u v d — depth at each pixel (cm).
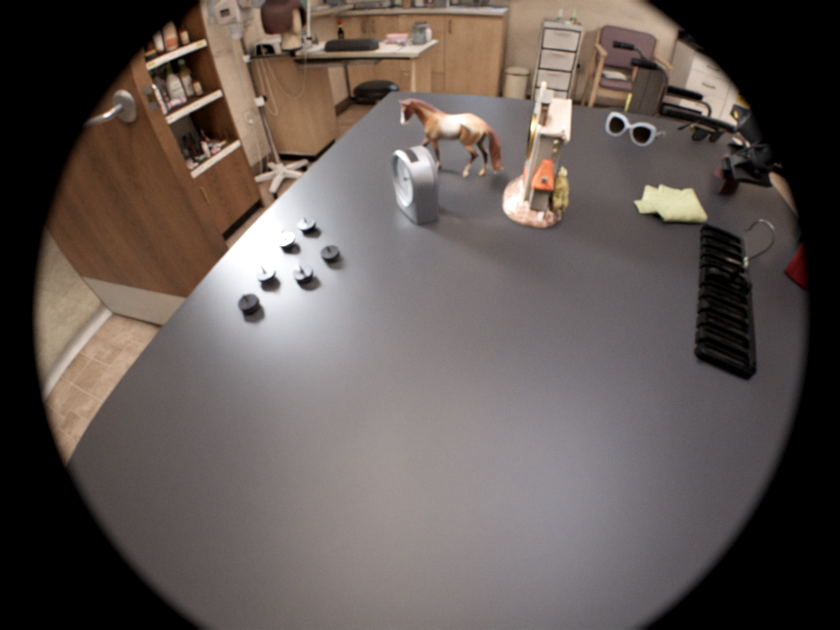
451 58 288.0
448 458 34.3
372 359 42.5
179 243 97.3
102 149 74.8
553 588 26.3
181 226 91.1
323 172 76.5
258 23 199.9
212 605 25.1
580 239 57.9
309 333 45.5
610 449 34.2
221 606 25.2
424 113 65.6
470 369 41.2
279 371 41.6
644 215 62.9
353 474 33.4
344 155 82.3
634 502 30.5
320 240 59.2
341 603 26.0
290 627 24.6
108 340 144.2
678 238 58.1
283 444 35.5
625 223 61.1
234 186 184.6
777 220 63.7
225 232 189.6
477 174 73.9
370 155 81.7
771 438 33.0
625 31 258.7
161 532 29.1
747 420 35.0
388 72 310.9
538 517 30.3
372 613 25.5
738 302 47.1
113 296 138.6
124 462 33.6
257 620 24.7
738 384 38.3
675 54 257.7
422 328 45.6
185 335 45.7
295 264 55.1
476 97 112.4
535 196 57.4
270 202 218.1
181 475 33.0
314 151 246.3
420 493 32.1
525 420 36.8
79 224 103.1
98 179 83.7
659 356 41.6
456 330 45.3
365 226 61.6
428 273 52.9
